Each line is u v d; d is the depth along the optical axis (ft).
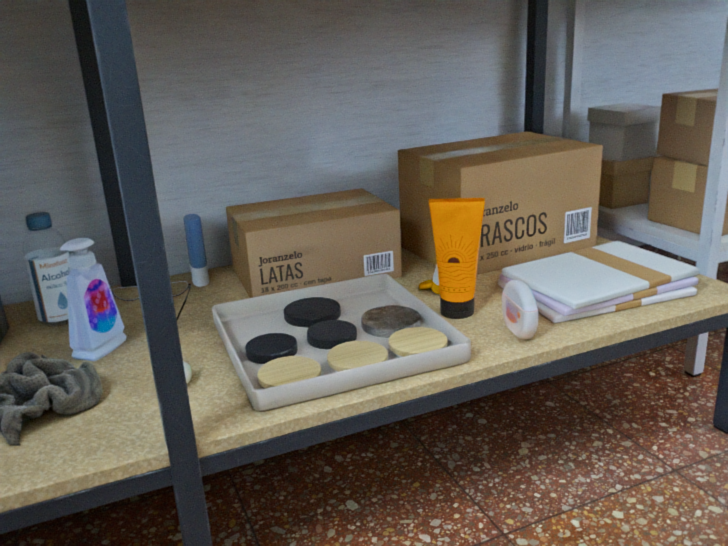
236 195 4.226
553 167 3.886
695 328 3.320
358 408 2.675
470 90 4.649
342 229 3.685
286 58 4.095
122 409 2.693
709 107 3.925
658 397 4.052
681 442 3.629
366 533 3.105
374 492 3.370
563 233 4.068
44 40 3.573
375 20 4.241
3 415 2.505
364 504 3.291
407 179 4.148
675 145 4.232
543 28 4.521
